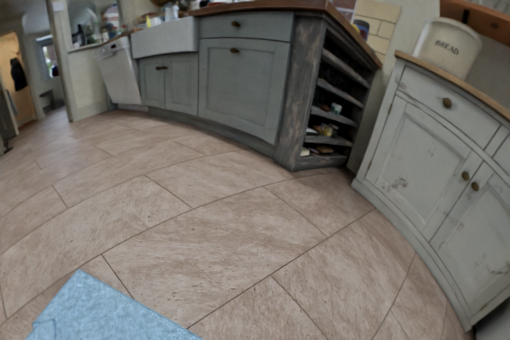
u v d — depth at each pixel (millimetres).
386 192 650
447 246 462
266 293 550
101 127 1129
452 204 313
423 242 602
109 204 690
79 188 750
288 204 696
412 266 629
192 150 856
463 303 476
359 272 588
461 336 501
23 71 1001
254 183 740
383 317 529
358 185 777
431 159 280
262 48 292
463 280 433
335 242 632
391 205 672
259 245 609
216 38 332
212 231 627
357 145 750
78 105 1208
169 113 1082
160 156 830
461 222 313
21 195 792
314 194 741
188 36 351
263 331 514
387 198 669
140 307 533
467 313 463
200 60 513
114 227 642
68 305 538
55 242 632
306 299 545
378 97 333
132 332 511
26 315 537
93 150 919
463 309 485
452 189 269
